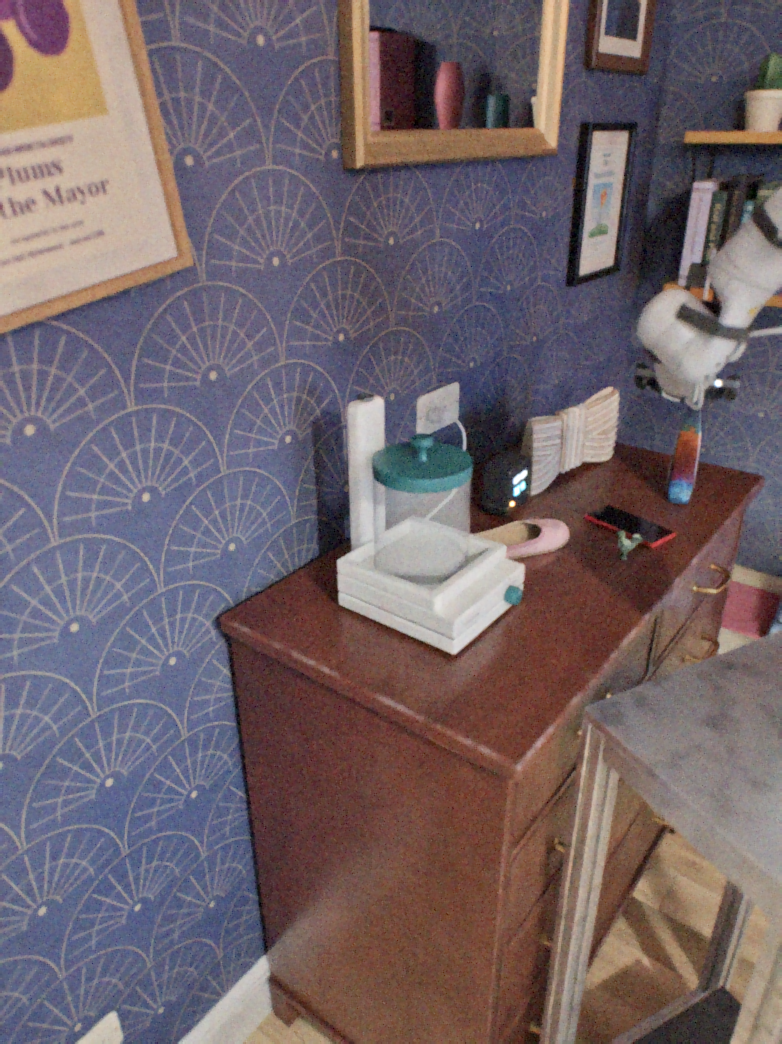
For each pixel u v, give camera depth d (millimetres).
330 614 1165
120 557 1019
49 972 1118
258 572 1242
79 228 824
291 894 1383
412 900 1152
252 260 1060
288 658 1090
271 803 1308
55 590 955
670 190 2037
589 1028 1583
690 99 1934
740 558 2279
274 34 989
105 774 1100
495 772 914
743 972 1685
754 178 1815
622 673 1214
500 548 1171
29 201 776
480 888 1040
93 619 1012
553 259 1744
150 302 951
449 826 1033
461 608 1065
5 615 910
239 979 1520
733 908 1384
